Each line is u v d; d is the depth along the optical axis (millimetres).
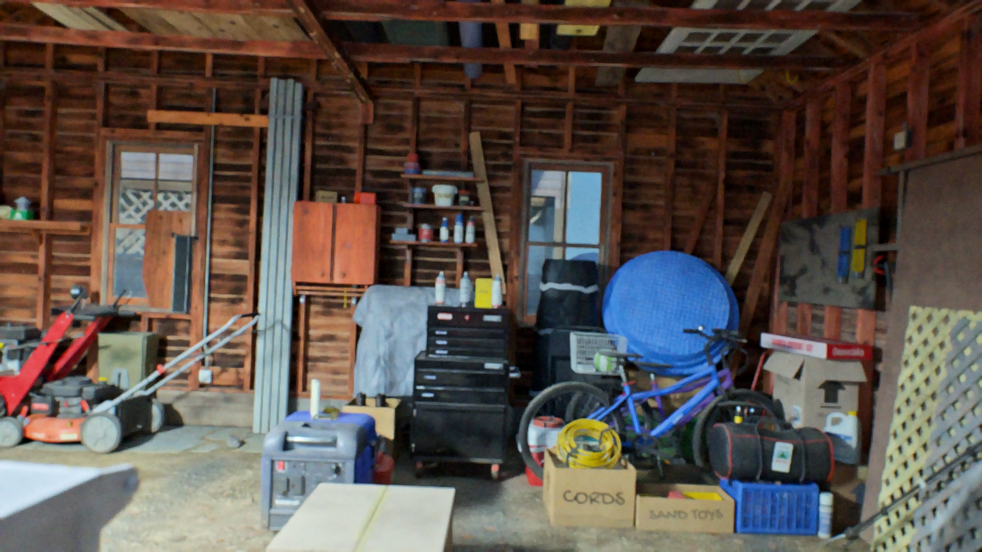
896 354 3506
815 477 3606
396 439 4568
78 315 4724
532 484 4245
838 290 4391
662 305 5049
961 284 3097
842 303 4335
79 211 5454
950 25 3481
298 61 5467
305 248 5162
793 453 3602
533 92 5393
